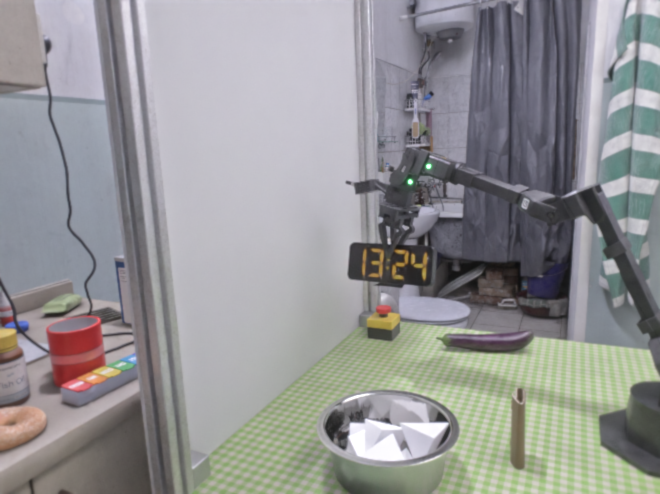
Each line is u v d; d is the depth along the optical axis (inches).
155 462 28.28
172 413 27.60
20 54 32.14
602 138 56.23
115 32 23.78
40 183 49.39
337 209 49.34
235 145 34.21
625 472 29.61
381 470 26.97
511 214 142.45
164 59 28.05
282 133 39.57
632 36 51.03
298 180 42.17
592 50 69.55
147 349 27.06
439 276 164.96
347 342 51.27
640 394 32.04
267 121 37.59
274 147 38.61
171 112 28.71
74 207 52.88
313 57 43.59
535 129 132.94
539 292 140.20
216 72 32.10
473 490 28.64
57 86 50.60
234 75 33.78
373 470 27.11
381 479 27.17
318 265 46.18
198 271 31.38
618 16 53.55
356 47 51.48
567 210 31.85
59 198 51.29
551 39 130.01
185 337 30.57
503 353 46.98
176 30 28.78
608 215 31.55
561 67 129.51
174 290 29.55
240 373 35.88
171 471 27.83
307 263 44.24
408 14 152.73
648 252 55.02
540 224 133.92
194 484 29.63
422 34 158.02
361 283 55.83
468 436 33.93
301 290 43.47
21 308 47.54
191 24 29.86
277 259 39.71
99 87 55.06
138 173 24.80
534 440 33.16
